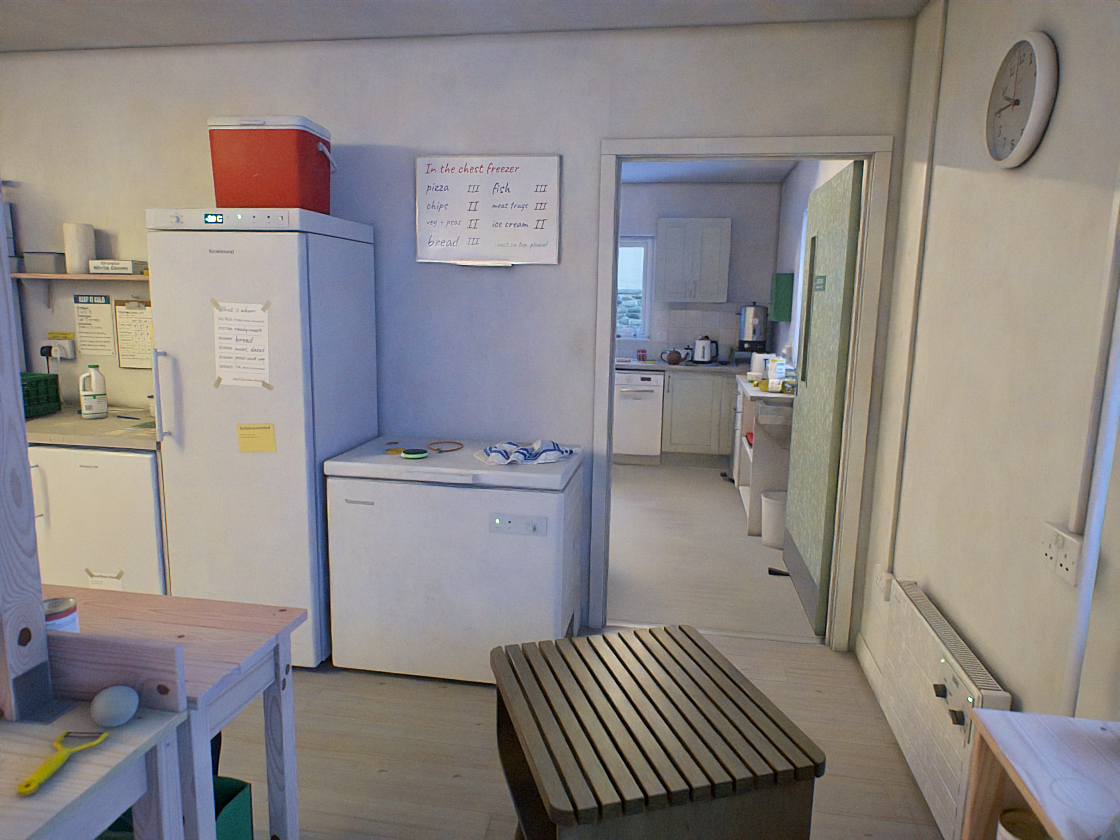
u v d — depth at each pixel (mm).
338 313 2815
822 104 2767
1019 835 1018
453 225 3059
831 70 2744
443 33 2927
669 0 2559
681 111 2854
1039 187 1663
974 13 2105
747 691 1613
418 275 3132
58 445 2869
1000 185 1873
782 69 2771
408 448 2909
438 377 3189
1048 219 1614
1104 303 1353
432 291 3133
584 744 1409
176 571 2798
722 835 1361
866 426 2911
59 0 2673
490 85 2958
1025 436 1674
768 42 2765
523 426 3160
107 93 3235
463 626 2675
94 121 3266
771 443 4466
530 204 2993
